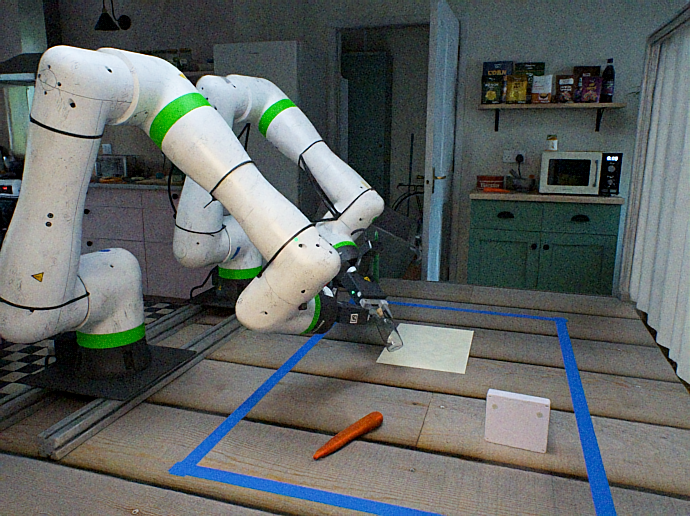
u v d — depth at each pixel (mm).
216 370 1275
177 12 4327
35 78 4244
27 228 882
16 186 4343
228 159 955
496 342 1457
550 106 3463
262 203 945
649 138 1742
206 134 952
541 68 3588
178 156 964
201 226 1458
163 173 4437
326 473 889
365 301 1280
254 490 846
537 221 3441
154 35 4423
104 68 845
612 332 1536
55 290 933
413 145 6296
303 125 1474
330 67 4047
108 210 4138
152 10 4386
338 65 4085
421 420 1055
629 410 1100
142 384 1098
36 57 4489
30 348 3295
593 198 3302
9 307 918
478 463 918
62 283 938
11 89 4929
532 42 3637
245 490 846
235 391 1171
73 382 1106
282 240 931
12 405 1030
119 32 4510
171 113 952
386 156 6182
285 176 3659
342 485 859
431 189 3156
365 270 1356
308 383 1210
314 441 981
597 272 3405
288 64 3503
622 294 1824
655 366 1311
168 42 4400
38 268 900
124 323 1122
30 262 894
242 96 1417
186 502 818
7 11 4785
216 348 1395
